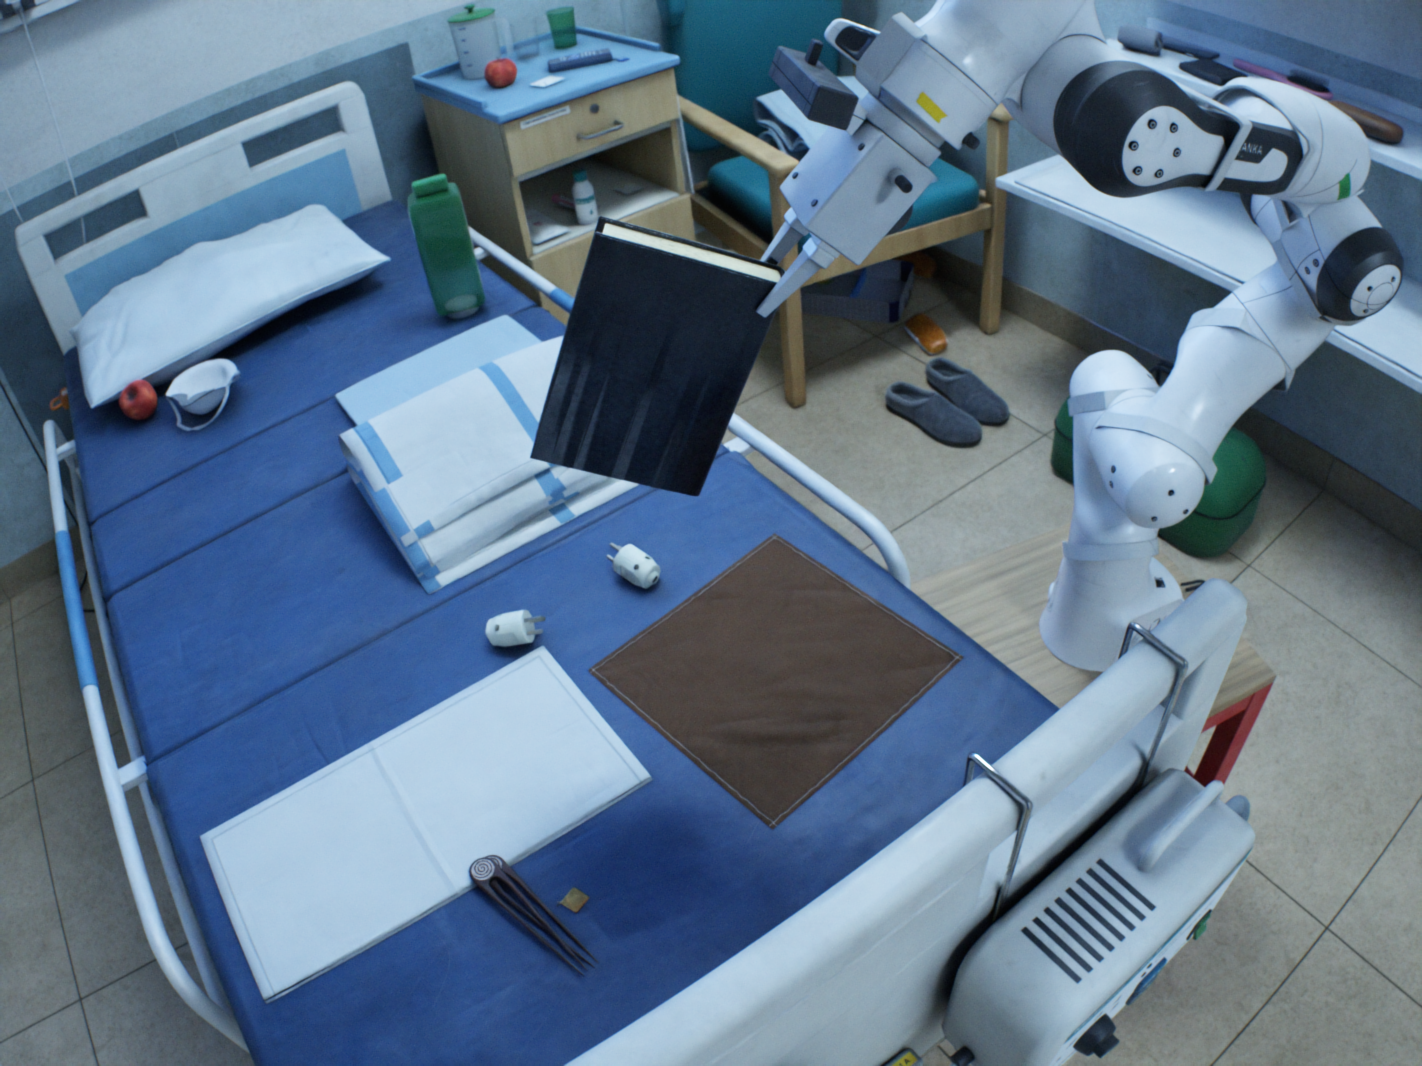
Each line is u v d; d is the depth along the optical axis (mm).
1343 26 1517
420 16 2236
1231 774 1590
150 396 1623
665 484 881
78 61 1798
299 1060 790
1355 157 750
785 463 1409
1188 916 673
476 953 869
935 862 583
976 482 2238
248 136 2014
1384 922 1316
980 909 680
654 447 855
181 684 1159
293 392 1641
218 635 1218
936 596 1390
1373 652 1725
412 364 1630
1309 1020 1230
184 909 1105
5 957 1521
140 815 1770
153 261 2025
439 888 921
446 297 1707
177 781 1044
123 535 1403
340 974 858
